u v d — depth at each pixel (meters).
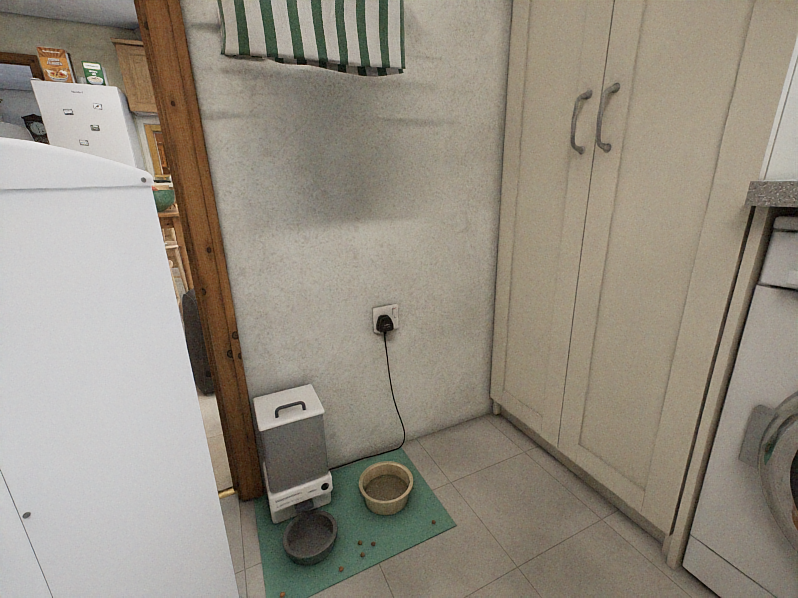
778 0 0.629
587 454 1.124
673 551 0.934
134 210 0.557
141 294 0.578
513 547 1.003
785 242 0.669
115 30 3.905
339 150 1.022
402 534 1.041
